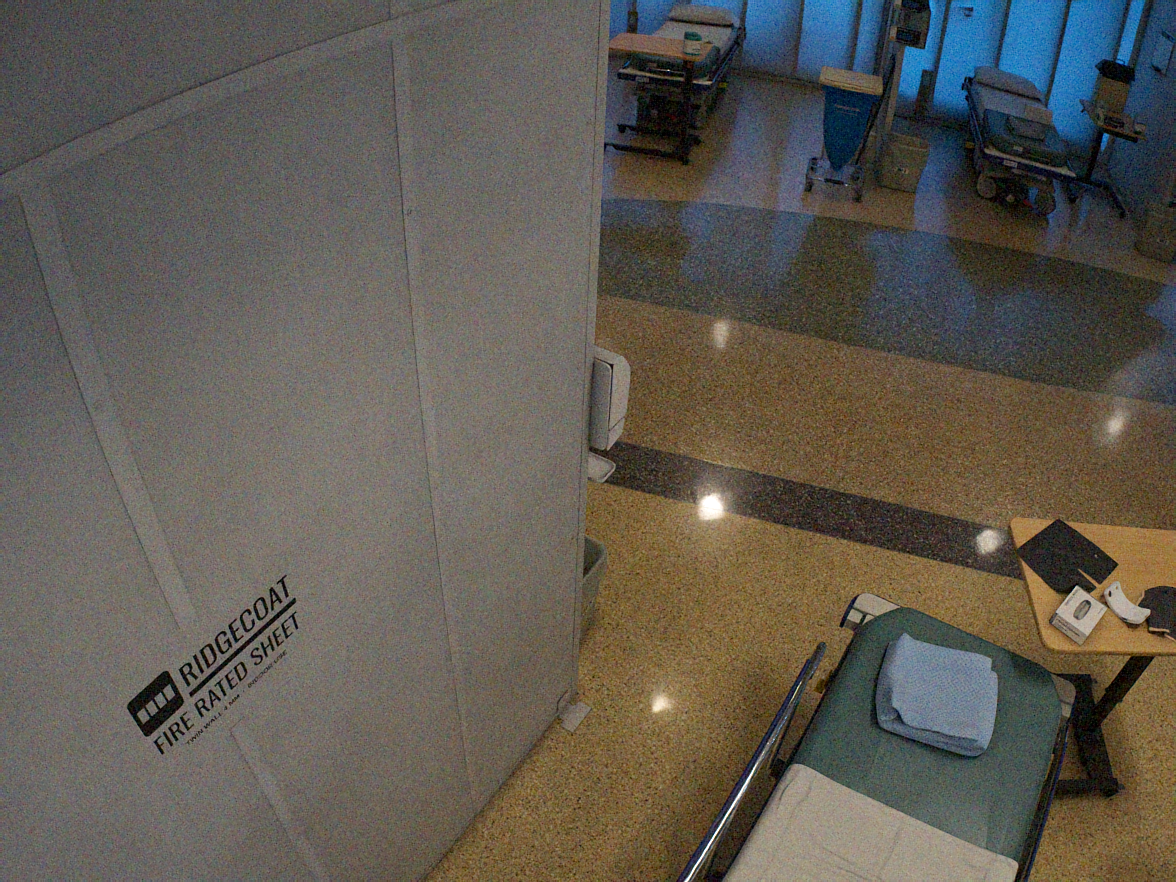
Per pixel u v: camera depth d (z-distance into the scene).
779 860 1.853
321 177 1.148
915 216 6.209
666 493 3.852
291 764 1.629
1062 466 4.077
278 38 0.977
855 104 5.921
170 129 0.902
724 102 7.941
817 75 8.463
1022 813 1.916
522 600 2.327
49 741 1.048
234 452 1.207
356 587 1.615
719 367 4.588
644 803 2.730
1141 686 3.041
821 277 5.385
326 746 1.723
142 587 1.131
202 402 1.118
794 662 3.177
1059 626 2.186
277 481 1.313
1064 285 5.566
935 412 4.370
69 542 0.990
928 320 5.064
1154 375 4.775
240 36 0.927
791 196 6.316
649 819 2.686
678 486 3.888
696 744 2.906
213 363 1.110
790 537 3.669
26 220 0.783
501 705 2.489
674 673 3.132
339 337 1.316
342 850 1.955
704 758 2.864
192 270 1.019
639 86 7.168
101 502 1.018
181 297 1.020
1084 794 2.691
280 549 1.378
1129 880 2.410
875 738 2.107
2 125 0.713
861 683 2.238
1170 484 3.995
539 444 2.059
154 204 0.927
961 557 3.595
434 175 1.355
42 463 0.916
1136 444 4.239
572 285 1.897
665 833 2.648
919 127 7.855
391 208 1.300
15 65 0.697
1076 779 2.663
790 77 8.558
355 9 1.062
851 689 2.224
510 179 1.542
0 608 0.917
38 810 1.057
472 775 2.502
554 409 2.056
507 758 2.712
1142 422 4.395
